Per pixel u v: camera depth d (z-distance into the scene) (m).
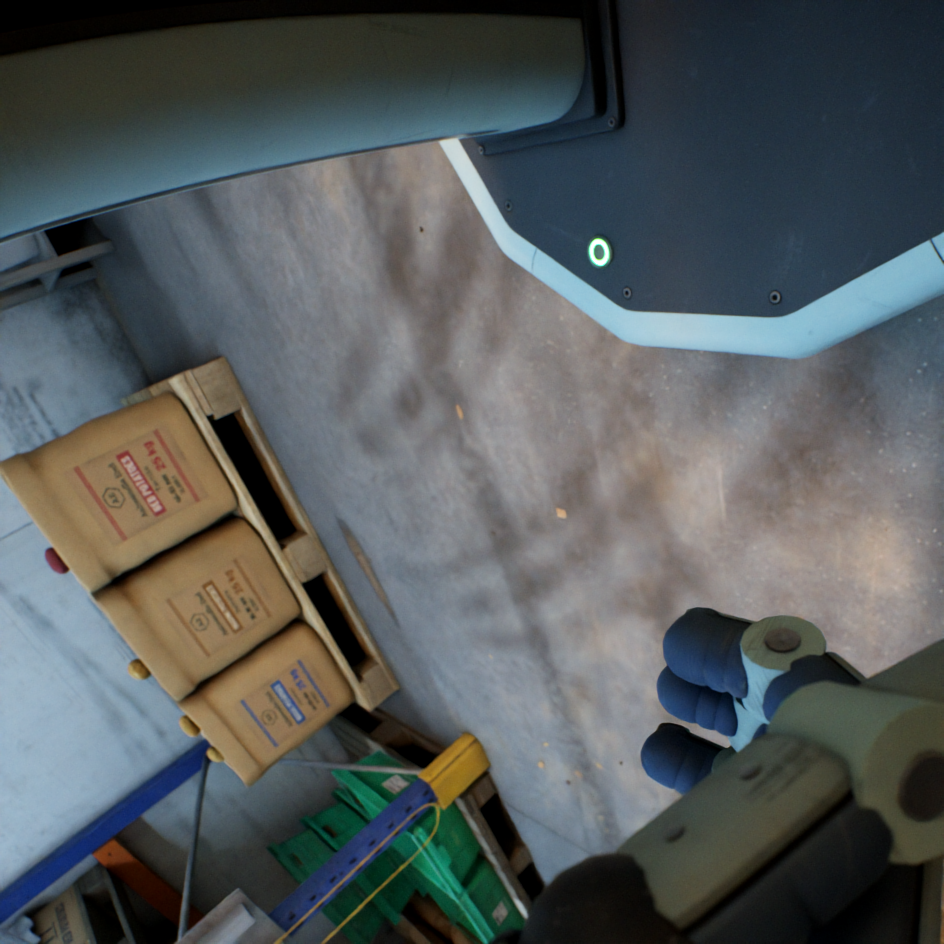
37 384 1.764
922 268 0.285
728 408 0.671
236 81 0.194
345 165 0.811
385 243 0.861
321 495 1.595
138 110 0.177
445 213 0.755
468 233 0.752
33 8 0.140
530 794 1.928
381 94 0.238
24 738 1.976
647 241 0.371
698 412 0.700
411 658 1.896
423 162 0.724
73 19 0.150
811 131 0.276
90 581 1.403
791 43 0.255
